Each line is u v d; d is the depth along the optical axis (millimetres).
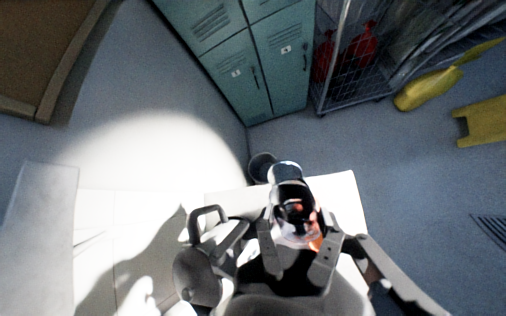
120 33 294
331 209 306
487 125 586
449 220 622
